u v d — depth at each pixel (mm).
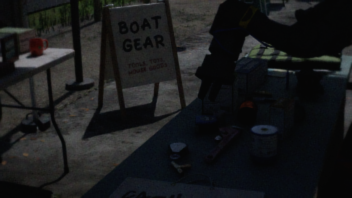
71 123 4243
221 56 1508
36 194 3079
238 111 1789
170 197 1301
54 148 3752
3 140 3922
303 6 10295
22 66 2922
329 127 1752
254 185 1373
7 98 4953
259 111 1929
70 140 3893
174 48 4478
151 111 4474
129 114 4416
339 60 2466
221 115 1778
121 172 1472
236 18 1498
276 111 1634
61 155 3630
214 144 1647
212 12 9710
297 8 10035
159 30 4415
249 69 2141
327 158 2460
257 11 1489
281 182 1383
